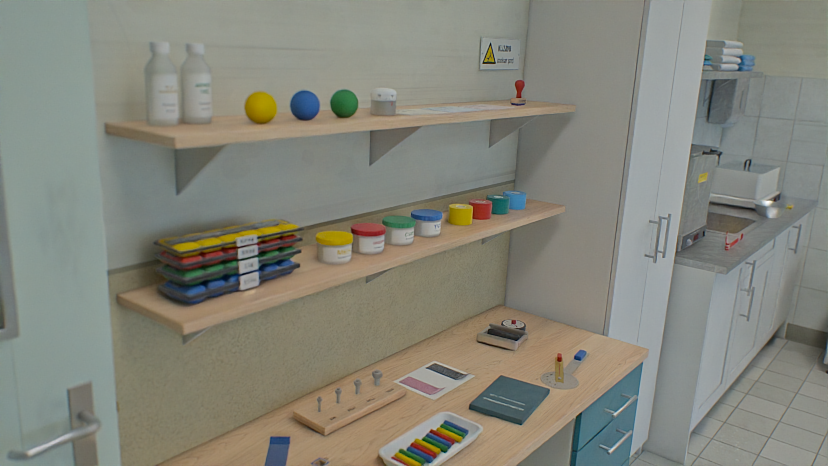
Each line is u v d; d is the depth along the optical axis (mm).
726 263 2832
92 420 1219
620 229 2351
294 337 1841
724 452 3152
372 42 1852
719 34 4087
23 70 1064
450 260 2347
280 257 1525
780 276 3980
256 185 1644
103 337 1255
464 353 2222
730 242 3161
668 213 2692
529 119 2277
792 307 4428
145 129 1257
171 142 1202
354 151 1880
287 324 1812
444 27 2076
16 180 1088
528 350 2266
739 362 3557
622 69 2250
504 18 2313
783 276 4017
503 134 2347
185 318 1308
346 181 1879
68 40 1107
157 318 1333
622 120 2279
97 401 1271
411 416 1831
